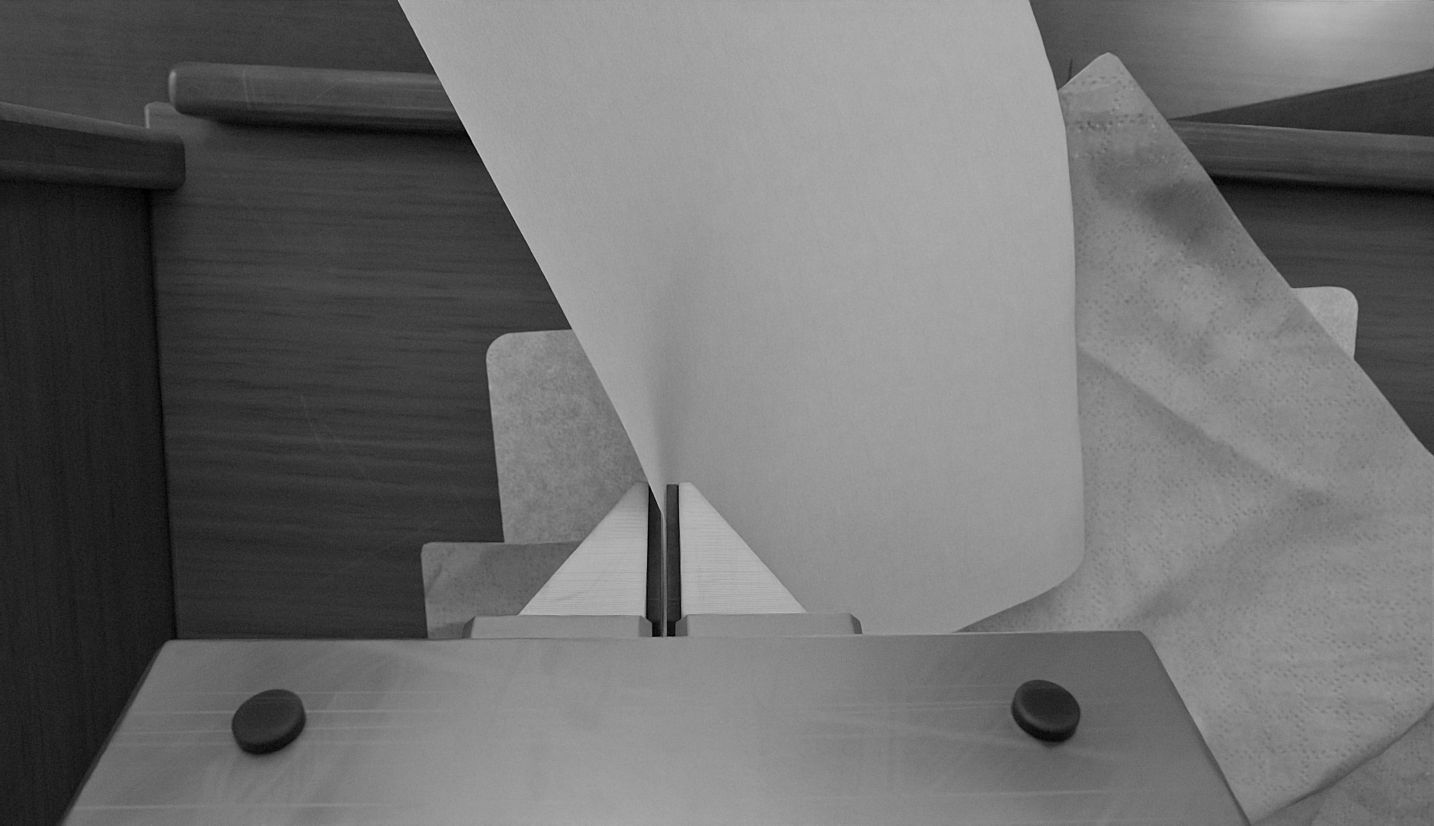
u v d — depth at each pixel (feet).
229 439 0.913
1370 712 0.941
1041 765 0.270
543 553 0.936
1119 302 0.911
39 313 0.723
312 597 0.949
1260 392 0.940
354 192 0.873
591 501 0.932
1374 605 0.962
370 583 0.949
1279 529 0.968
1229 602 0.983
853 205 0.696
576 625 0.374
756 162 0.636
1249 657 0.979
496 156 0.399
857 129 0.687
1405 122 2.030
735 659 0.300
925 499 0.790
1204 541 0.957
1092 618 0.957
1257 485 0.954
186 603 0.944
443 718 0.278
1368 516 0.974
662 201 0.541
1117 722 0.283
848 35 0.674
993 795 0.262
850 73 0.678
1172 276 0.904
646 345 0.485
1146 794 0.263
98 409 0.806
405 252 0.886
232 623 0.950
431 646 0.301
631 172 0.512
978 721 0.282
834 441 0.728
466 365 0.910
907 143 0.708
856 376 0.726
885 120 0.698
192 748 0.267
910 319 0.736
